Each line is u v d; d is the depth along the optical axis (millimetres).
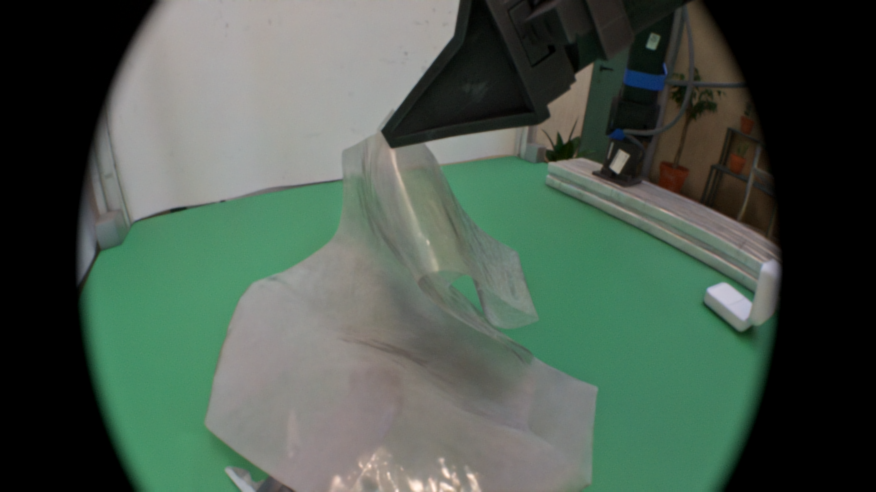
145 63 394
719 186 2976
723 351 272
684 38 2913
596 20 67
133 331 265
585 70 2521
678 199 500
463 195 577
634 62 411
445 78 147
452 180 645
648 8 112
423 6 582
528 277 367
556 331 295
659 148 3478
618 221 513
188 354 251
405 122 163
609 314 317
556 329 297
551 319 309
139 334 263
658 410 224
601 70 2620
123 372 226
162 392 218
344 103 576
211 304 305
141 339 258
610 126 522
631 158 520
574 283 361
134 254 375
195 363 244
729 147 2764
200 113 458
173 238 412
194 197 504
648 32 368
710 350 274
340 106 573
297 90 526
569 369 258
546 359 267
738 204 2830
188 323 281
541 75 116
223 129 488
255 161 545
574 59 134
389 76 604
